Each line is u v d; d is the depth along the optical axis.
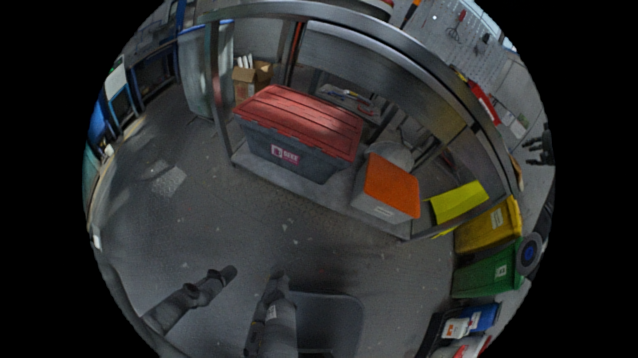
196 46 1.587
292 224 0.813
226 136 0.639
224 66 1.689
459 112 0.197
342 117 0.713
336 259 0.773
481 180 0.298
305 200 0.912
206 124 0.987
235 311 0.464
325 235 0.832
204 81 1.337
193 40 1.351
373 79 0.262
